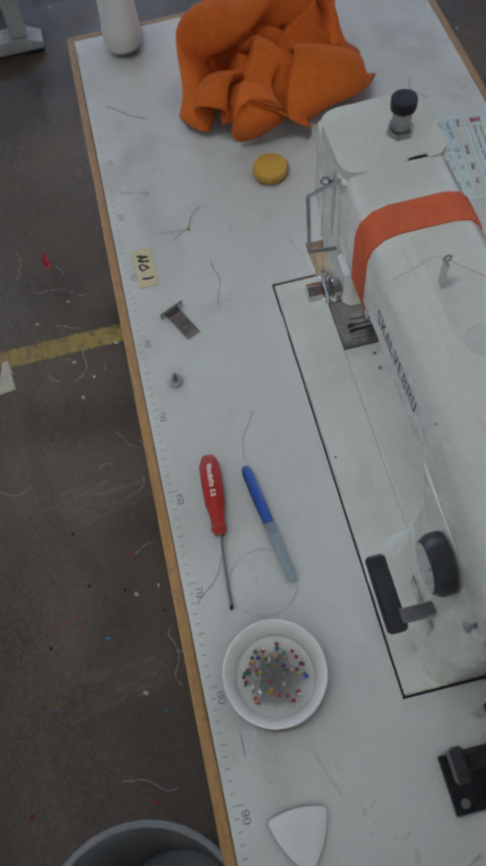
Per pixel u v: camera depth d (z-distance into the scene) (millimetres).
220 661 707
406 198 601
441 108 1011
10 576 1556
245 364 854
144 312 899
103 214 976
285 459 796
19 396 1754
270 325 875
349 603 721
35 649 1483
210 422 823
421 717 670
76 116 2174
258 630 702
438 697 676
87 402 1731
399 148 627
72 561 1559
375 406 815
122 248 947
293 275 905
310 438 804
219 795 655
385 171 616
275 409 824
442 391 526
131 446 1670
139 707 1416
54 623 1503
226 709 687
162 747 1381
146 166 1009
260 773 660
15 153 2126
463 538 517
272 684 690
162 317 888
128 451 1665
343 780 652
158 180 995
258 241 934
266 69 975
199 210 965
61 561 1561
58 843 1324
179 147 1020
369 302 630
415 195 602
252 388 838
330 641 706
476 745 656
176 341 876
